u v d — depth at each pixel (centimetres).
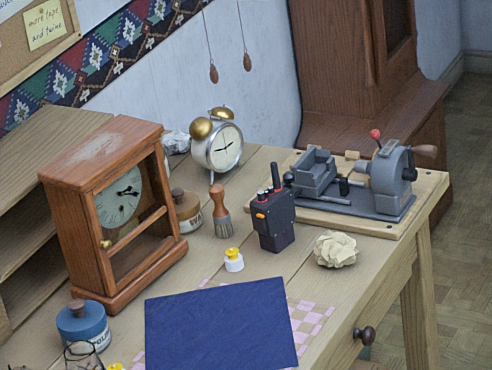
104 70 226.7
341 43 283.9
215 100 264.5
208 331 182.8
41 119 206.0
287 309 184.6
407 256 205.8
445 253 317.6
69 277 200.8
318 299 186.1
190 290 193.1
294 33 289.3
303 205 206.1
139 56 236.1
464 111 382.0
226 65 266.4
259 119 283.8
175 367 176.6
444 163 329.1
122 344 183.6
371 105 289.4
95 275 187.5
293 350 176.0
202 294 191.3
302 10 284.4
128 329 186.6
